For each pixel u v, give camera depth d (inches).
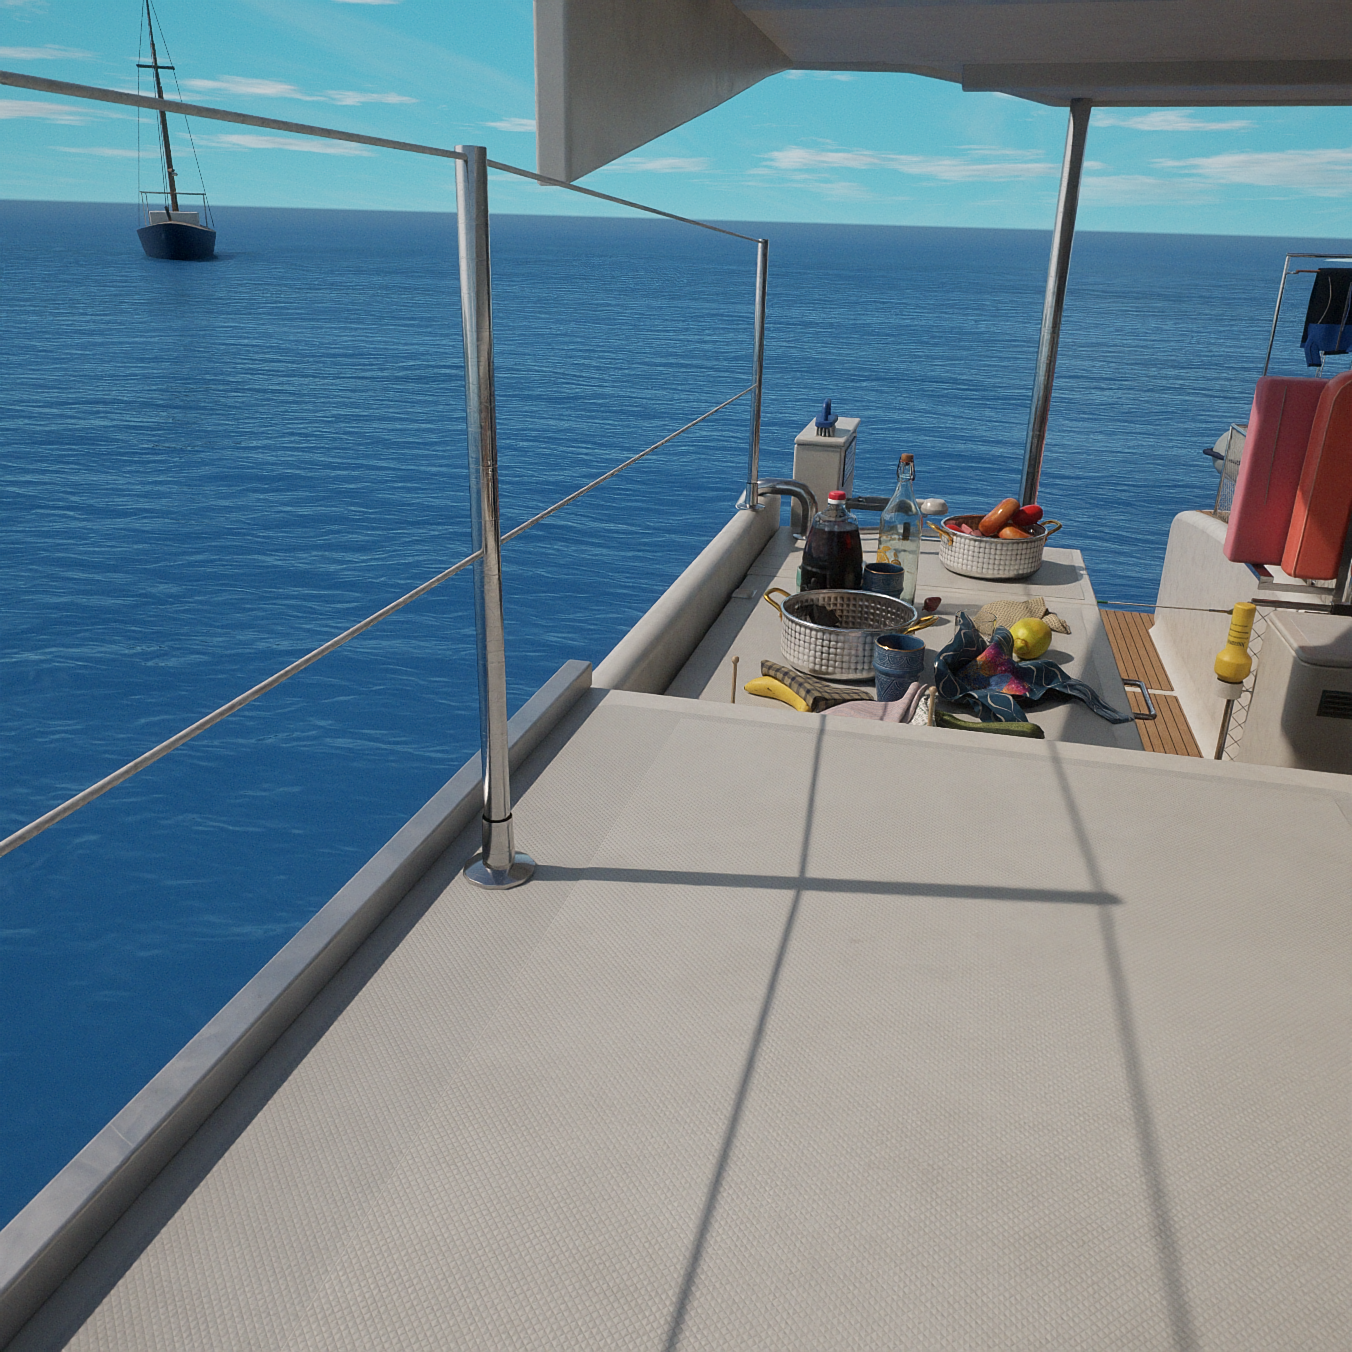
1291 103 123.48
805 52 99.44
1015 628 80.42
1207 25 83.48
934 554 107.88
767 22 86.14
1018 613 87.82
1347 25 82.32
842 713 67.48
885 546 89.00
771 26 87.71
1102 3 76.77
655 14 62.14
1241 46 91.74
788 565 103.35
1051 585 98.86
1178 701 253.18
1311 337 263.94
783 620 77.98
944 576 100.81
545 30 50.26
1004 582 99.42
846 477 121.52
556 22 50.04
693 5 69.45
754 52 87.98
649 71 62.20
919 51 97.59
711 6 73.69
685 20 68.08
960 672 75.44
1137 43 91.44
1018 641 79.83
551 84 50.99
